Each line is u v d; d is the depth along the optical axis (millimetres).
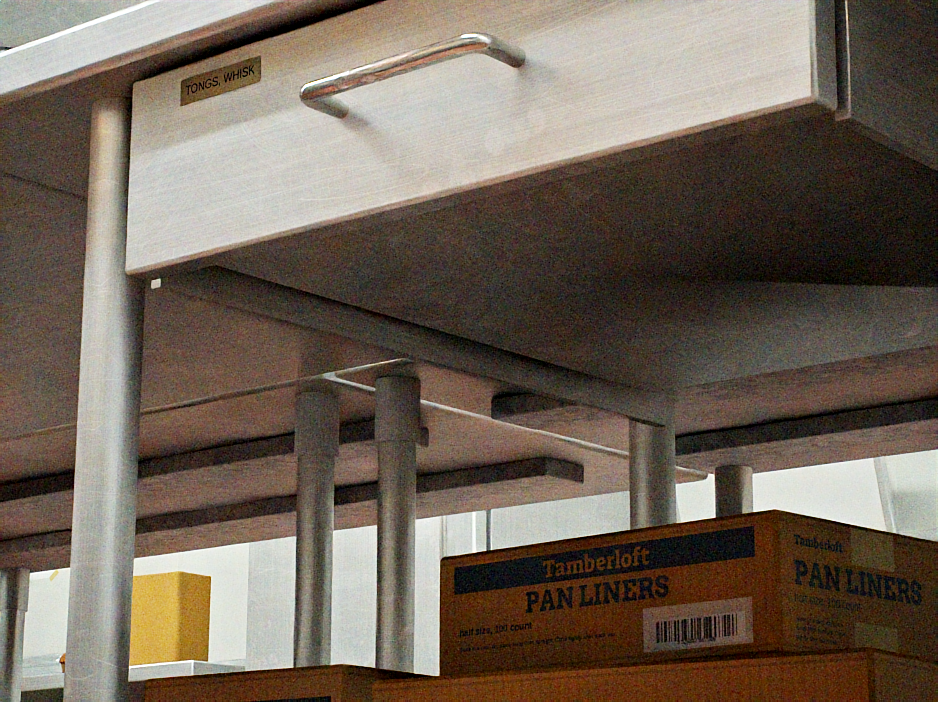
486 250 1518
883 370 2298
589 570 1508
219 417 2651
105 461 1532
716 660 1400
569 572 1521
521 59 1319
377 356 2345
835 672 1349
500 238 1491
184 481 2920
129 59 1529
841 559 1446
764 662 1379
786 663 1370
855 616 1446
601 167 1293
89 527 1522
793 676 1365
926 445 2787
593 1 1296
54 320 2207
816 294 1623
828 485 5250
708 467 2936
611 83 1276
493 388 2496
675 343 1766
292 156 1435
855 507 5212
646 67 1262
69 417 2645
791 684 1365
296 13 1445
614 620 1485
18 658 3795
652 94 1255
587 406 1897
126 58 1529
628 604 1479
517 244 1504
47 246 1960
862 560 1462
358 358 2354
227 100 1485
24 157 1727
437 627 5087
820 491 5265
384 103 1390
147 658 6027
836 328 1718
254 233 1444
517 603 1550
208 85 1500
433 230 1474
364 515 3312
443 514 3300
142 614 6069
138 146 1535
